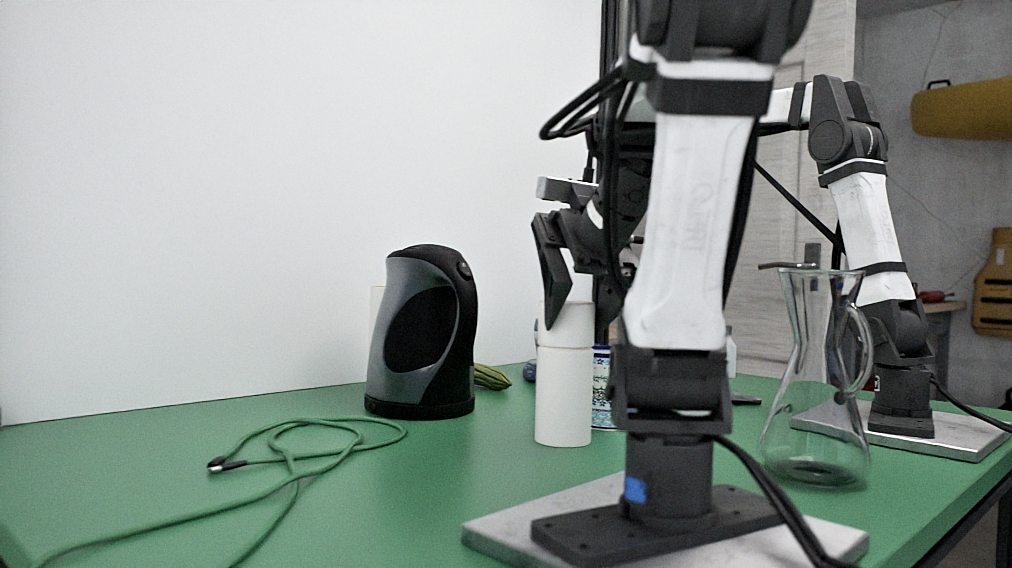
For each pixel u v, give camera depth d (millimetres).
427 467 712
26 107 828
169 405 958
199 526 543
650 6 400
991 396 3792
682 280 478
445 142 1282
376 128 1175
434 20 1251
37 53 833
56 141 851
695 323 493
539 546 486
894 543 549
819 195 1794
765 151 1918
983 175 3814
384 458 739
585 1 1545
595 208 735
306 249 1093
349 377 1159
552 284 774
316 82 1093
